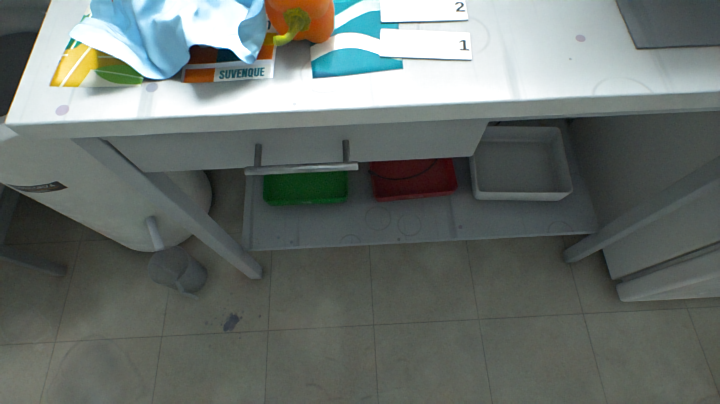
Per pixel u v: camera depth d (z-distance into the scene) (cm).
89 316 109.3
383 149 50.1
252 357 104.6
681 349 104.2
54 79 40.6
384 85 39.9
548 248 115.8
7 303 111.0
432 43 41.7
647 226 93.4
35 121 38.6
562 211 98.9
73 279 113.5
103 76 40.7
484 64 40.8
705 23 42.4
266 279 112.9
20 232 119.6
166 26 36.7
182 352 105.2
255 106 39.0
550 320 107.5
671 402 99.2
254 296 111.0
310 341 106.0
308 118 40.0
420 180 102.5
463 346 105.1
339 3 44.6
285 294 111.2
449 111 40.1
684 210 82.5
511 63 40.9
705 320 107.1
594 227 97.1
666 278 88.4
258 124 40.5
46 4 69.4
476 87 39.7
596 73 40.2
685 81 39.7
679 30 42.1
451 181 101.3
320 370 103.1
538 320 107.6
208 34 37.5
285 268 114.2
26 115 38.9
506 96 39.2
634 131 96.2
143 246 109.6
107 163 49.8
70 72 40.9
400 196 97.0
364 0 44.8
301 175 103.4
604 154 108.3
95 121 38.7
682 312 108.0
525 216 98.4
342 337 106.3
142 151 47.7
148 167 51.3
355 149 49.8
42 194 77.1
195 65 41.1
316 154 50.4
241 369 103.4
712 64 40.5
